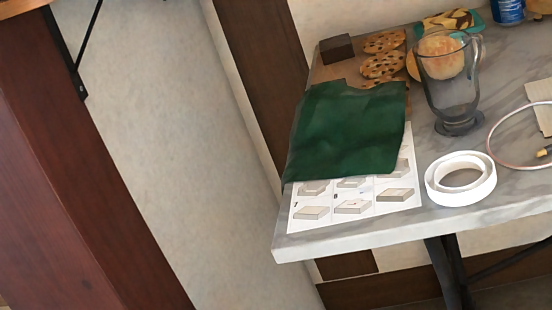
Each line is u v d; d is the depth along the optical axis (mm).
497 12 1128
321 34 1279
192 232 987
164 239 889
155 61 999
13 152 633
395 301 1605
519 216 726
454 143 859
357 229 749
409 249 1525
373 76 1052
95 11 709
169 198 939
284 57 1300
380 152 870
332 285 1580
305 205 816
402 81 985
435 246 876
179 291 886
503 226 1494
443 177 799
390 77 1025
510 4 1109
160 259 858
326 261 1542
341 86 993
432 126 911
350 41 1151
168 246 895
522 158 790
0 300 1220
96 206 733
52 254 699
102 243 724
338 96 967
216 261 1048
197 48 1191
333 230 758
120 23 905
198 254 987
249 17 1262
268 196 1406
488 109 913
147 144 911
